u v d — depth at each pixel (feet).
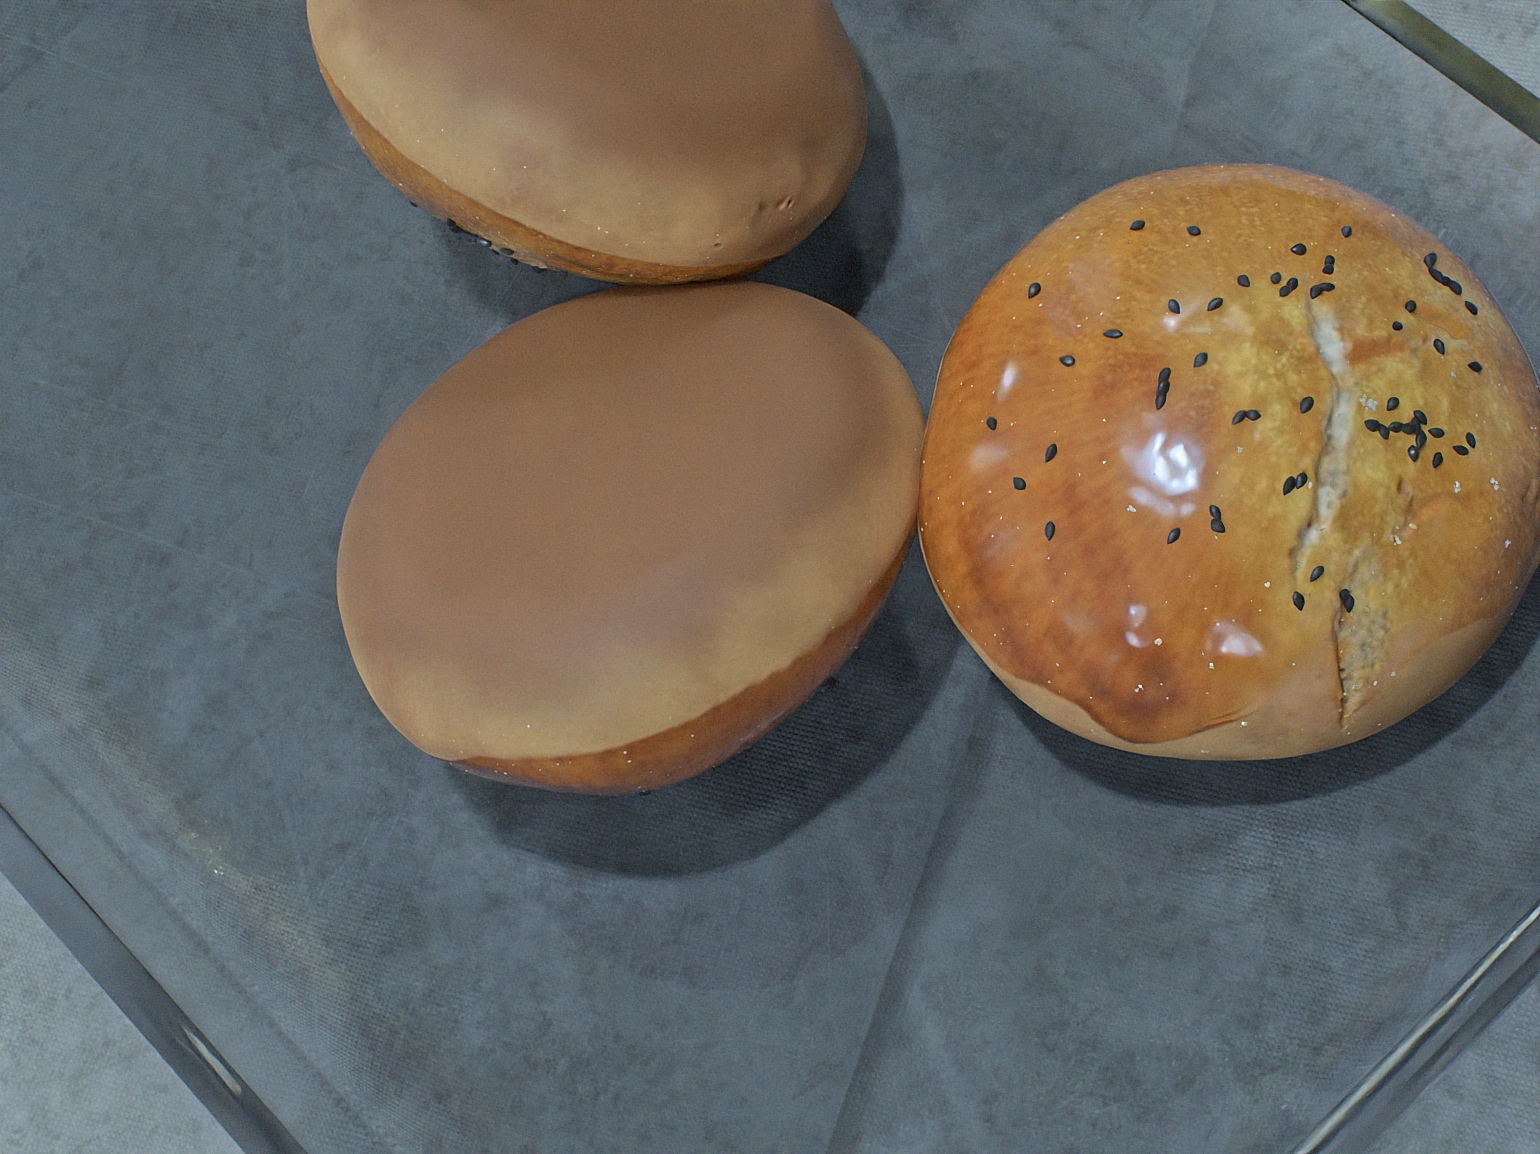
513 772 1.811
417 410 1.938
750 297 1.931
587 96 1.877
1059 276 1.832
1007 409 1.802
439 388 1.946
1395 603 1.786
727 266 1.941
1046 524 1.778
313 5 1.938
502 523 1.839
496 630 1.790
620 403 1.886
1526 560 1.836
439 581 1.822
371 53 1.891
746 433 1.839
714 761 1.829
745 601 1.778
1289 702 1.789
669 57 1.925
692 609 1.774
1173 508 1.760
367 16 1.900
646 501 1.820
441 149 1.875
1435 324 1.829
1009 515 1.791
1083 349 1.793
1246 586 1.759
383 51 1.888
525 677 1.779
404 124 1.881
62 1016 2.019
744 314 1.918
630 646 1.770
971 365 1.839
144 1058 1.996
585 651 1.772
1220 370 1.769
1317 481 1.765
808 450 1.823
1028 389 1.799
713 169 1.895
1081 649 1.787
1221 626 1.765
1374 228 1.852
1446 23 2.095
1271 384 1.766
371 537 1.874
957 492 1.815
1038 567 1.786
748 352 1.891
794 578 1.788
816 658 1.806
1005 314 1.840
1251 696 1.785
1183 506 1.759
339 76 1.910
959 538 1.814
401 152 1.895
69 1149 1.983
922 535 1.848
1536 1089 1.813
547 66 1.880
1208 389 1.768
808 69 1.972
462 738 1.801
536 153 1.867
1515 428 1.837
